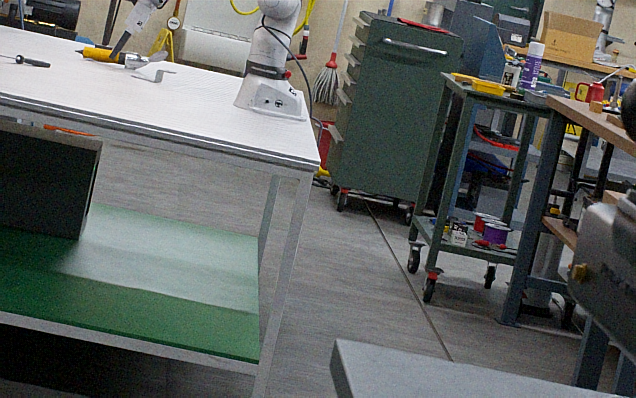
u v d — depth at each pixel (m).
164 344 4.826
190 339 4.900
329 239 8.380
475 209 9.382
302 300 6.900
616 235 2.059
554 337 7.279
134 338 4.821
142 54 10.784
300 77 10.862
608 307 2.056
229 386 5.434
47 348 5.401
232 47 10.472
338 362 2.257
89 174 5.843
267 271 7.306
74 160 5.835
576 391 2.342
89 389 5.071
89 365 5.318
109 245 5.908
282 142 4.974
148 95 5.369
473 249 7.411
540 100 7.313
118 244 5.957
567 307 7.504
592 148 13.303
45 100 4.732
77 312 4.918
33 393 4.913
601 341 4.260
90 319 4.873
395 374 2.213
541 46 7.900
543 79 9.587
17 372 5.079
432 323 7.021
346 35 10.841
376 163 9.208
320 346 6.214
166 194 8.608
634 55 14.310
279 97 5.583
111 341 4.820
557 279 7.751
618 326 1.999
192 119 5.031
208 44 10.462
